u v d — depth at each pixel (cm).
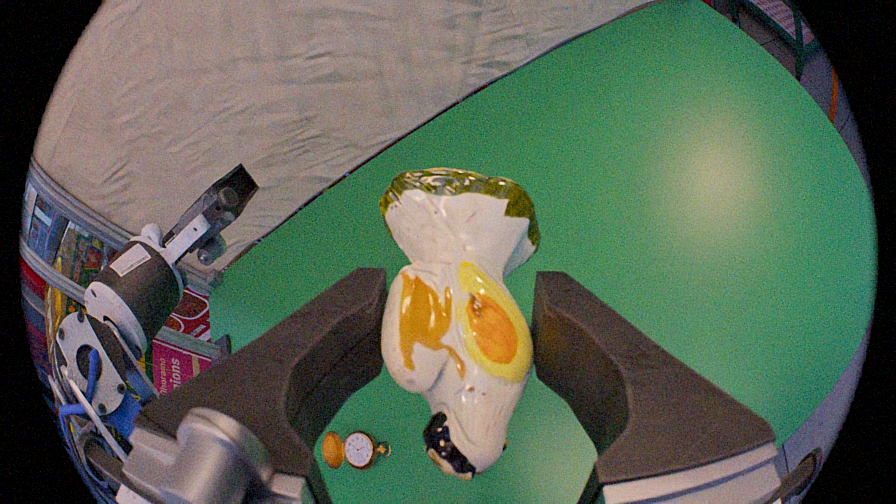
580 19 61.2
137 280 18.2
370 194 68.8
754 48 47.7
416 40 56.7
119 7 28.5
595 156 53.9
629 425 6.5
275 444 6.1
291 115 59.5
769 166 41.6
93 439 5.5
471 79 66.3
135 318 17.3
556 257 50.9
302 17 46.8
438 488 45.2
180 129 51.7
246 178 28.9
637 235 47.3
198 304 119.5
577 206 52.3
